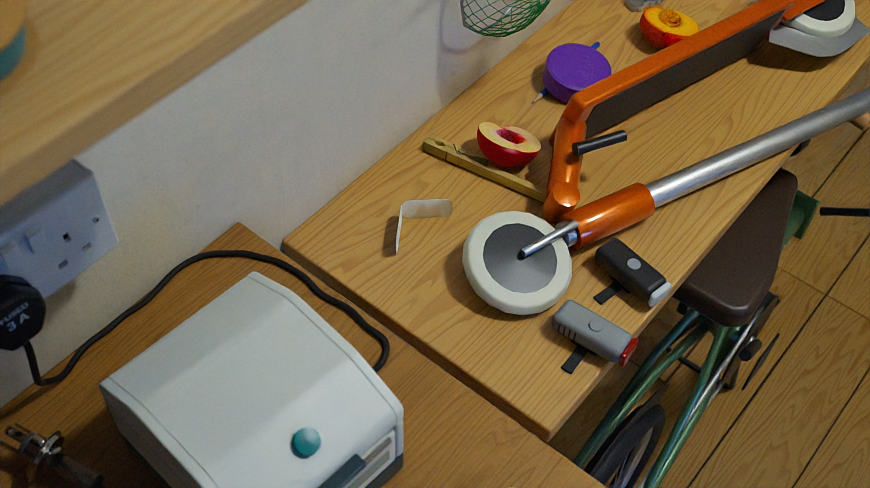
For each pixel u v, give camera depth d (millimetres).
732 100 1231
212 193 932
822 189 2228
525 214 1045
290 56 917
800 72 1267
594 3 1346
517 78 1247
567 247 1043
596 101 1082
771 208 1300
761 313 1582
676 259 1070
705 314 1224
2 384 839
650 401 1420
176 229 918
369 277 1045
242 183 962
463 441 838
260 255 951
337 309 921
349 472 709
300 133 997
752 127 1201
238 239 971
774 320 1998
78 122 450
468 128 1189
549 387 966
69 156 456
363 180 1132
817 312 2013
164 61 475
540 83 1242
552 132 1147
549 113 1208
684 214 1111
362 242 1074
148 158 836
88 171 736
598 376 978
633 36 1304
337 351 740
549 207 1064
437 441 838
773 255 1251
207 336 748
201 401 707
